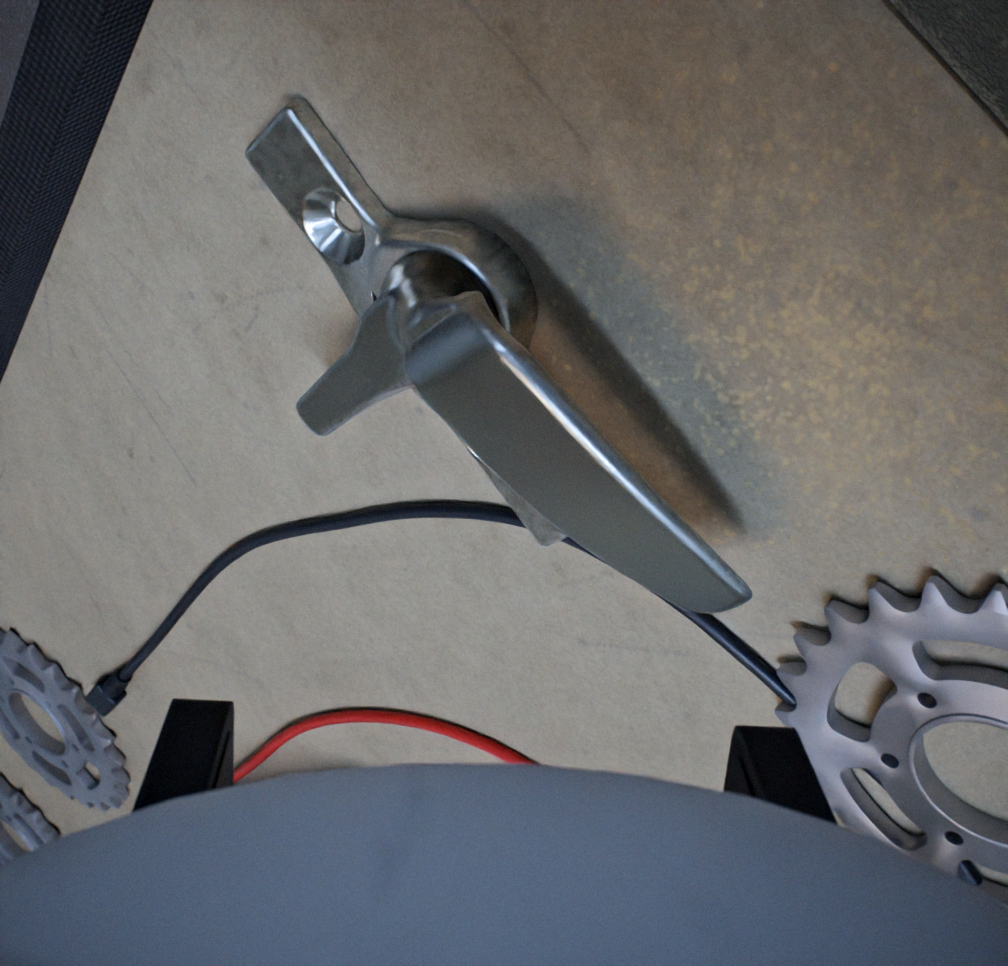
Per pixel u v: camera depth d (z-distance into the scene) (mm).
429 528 260
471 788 60
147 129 246
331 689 313
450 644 276
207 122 236
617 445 220
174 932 52
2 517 366
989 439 180
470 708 284
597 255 202
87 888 56
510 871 54
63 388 311
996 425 178
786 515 207
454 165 208
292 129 218
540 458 190
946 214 167
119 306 281
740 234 185
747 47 170
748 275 188
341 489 270
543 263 208
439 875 53
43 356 309
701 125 180
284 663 320
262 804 60
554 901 52
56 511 346
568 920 51
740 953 51
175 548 321
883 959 53
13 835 504
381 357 214
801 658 221
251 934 51
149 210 258
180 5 224
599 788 62
